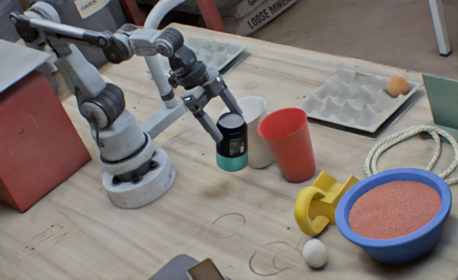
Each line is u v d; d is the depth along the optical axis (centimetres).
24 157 187.2
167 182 177.6
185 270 155.2
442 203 136.0
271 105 191.1
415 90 173.1
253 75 204.5
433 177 141.6
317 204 151.0
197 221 166.4
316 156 170.3
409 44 357.8
